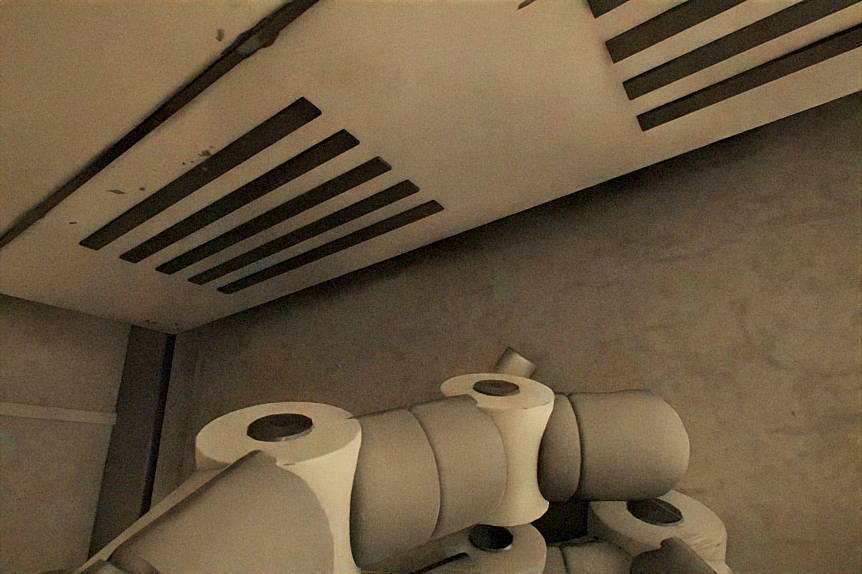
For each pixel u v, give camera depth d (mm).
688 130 150
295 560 53
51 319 351
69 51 117
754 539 141
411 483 72
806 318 148
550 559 93
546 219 210
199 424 313
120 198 174
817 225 154
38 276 230
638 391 95
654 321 173
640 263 182
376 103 136
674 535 95
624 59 125
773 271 157
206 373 325
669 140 154
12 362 326
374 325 250
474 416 83
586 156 160
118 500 333
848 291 145
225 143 149
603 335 182
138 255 211
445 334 223
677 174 183
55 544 321
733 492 147
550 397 89
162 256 216
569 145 155
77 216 184
